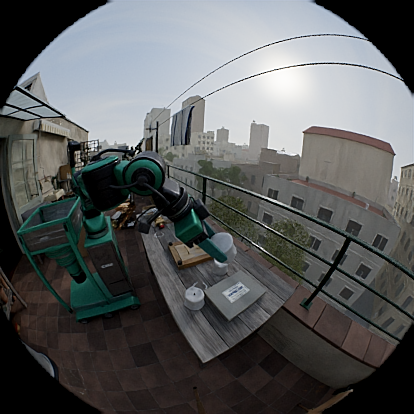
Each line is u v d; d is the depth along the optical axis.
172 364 0.574
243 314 0.440
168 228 1.002
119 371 0.377
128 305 0.880
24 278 0.519
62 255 0.545
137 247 1.827
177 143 1.044
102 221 0.750
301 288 0.716
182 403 0.250
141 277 1.356
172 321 0.944
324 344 0.357
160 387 0.358
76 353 0.310
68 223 0.510
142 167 0.193
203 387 0.410
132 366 0.467
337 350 0.266
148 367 0.503
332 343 0.305
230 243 0.372
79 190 0.343
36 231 0.359
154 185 0.216
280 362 0.551
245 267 0.688
